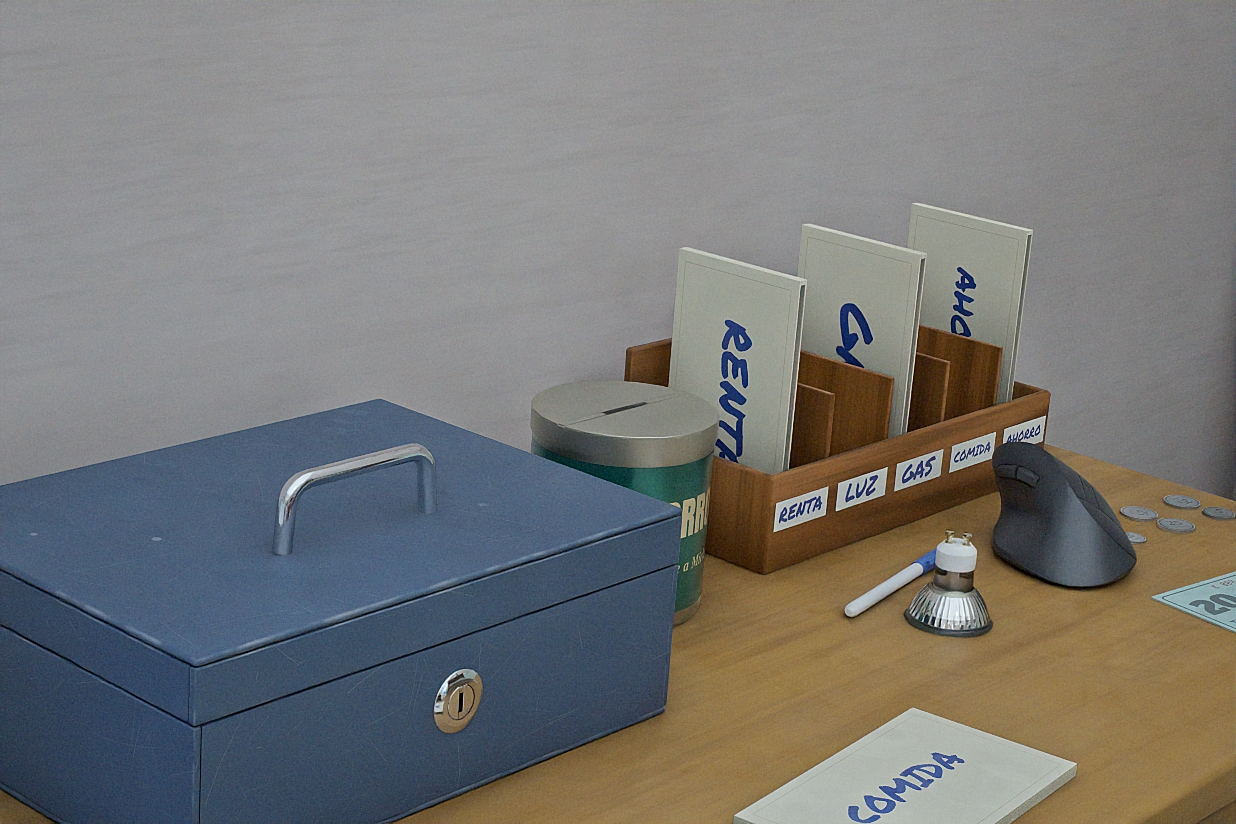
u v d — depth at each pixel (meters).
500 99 1.375
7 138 1.132
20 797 1.056
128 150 1.187
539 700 1.119
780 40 1.556
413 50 1.314
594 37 1.422
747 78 1.541
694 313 1.427
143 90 1.184
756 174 1.573
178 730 0.965
